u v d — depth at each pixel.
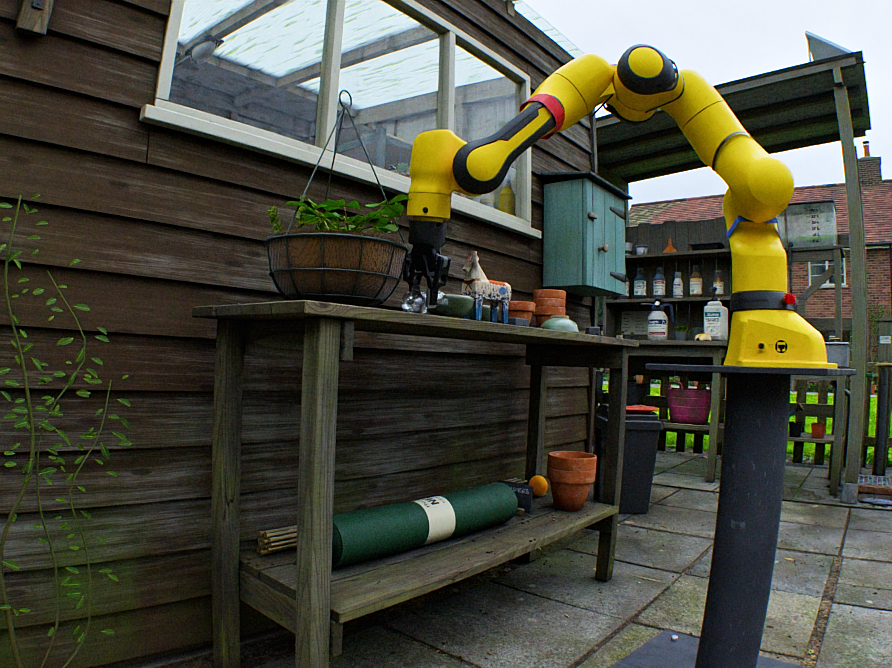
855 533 2.051
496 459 2.033
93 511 1.073
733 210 1.068
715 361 3.326
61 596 1.006
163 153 1.179
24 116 0.968
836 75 2.636
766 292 0.985
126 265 1.126
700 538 2.188
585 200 2.115
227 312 1.083
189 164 1.223
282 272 1.091
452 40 1.860
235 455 1.177
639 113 1.133
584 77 1.102
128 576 1.113
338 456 1.524
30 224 0.991
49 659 0.971
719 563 1.002
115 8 1.088
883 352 3.049
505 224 2.002
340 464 1.526
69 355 1.047
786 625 1.317
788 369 0.846
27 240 0.985
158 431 1.174
